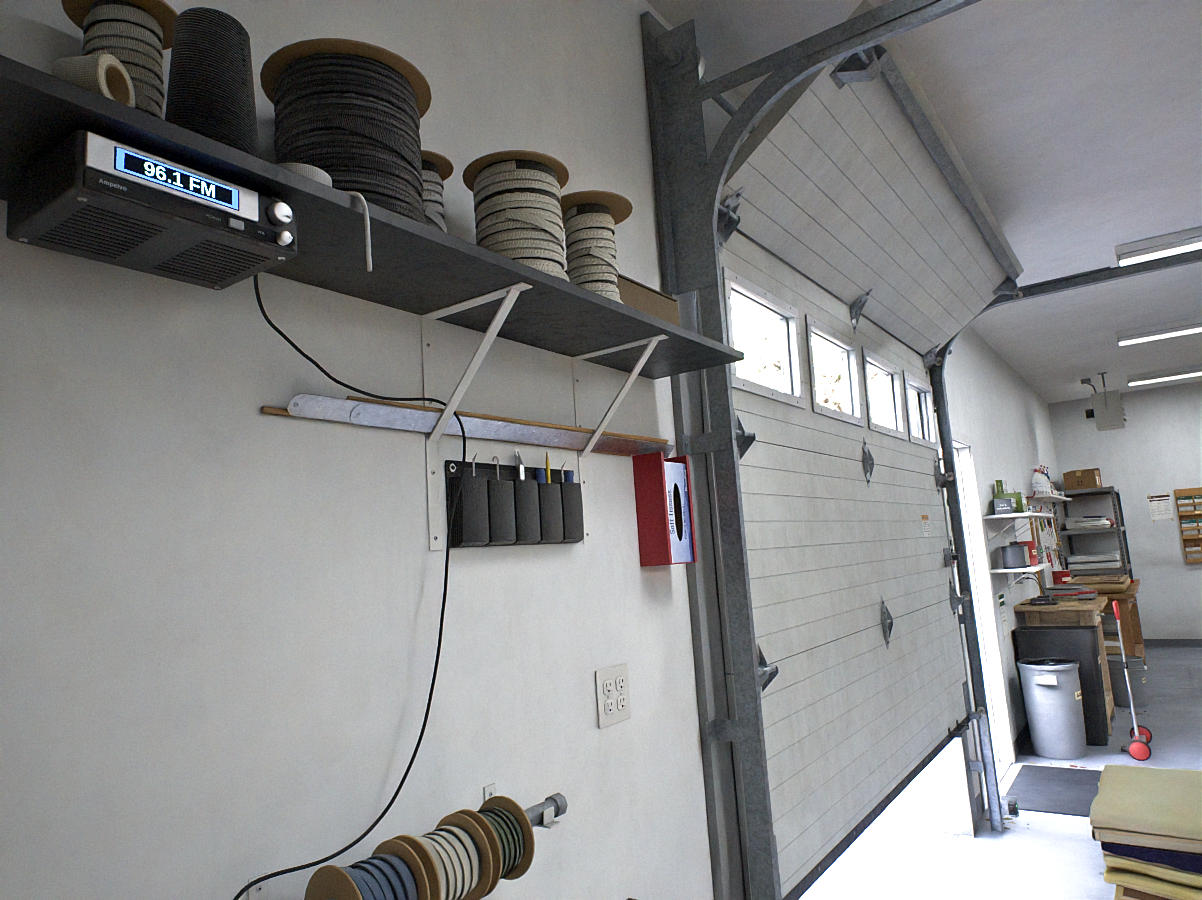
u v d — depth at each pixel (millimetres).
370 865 1000
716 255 2046
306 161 1021
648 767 1736
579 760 1548
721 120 2581
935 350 4133
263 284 1124
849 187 2473
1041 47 2602
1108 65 2731
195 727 964
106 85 746
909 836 3912
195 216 813
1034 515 5416
